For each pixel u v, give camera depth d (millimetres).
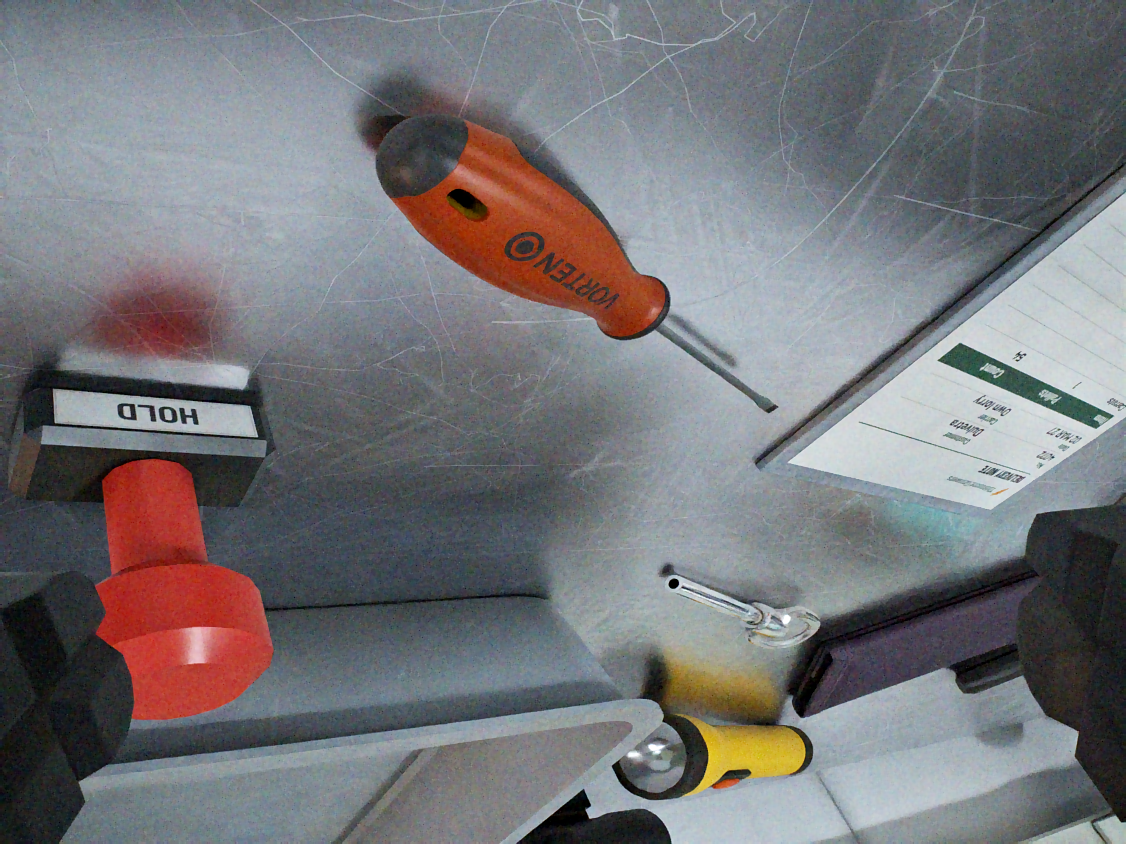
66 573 68
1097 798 909
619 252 194
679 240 223
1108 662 60
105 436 192
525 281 183
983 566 485
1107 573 59
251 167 172
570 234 178
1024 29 204
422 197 163
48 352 190
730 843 716
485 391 244
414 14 159
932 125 219
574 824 548
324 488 255
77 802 65
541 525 307
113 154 161
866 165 223
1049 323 301
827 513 370
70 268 176
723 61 187
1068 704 65
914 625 494
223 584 172
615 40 175
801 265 245
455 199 171
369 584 302
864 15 188
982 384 319
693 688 489
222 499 217
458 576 316
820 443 314
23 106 150
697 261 231
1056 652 64
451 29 163
